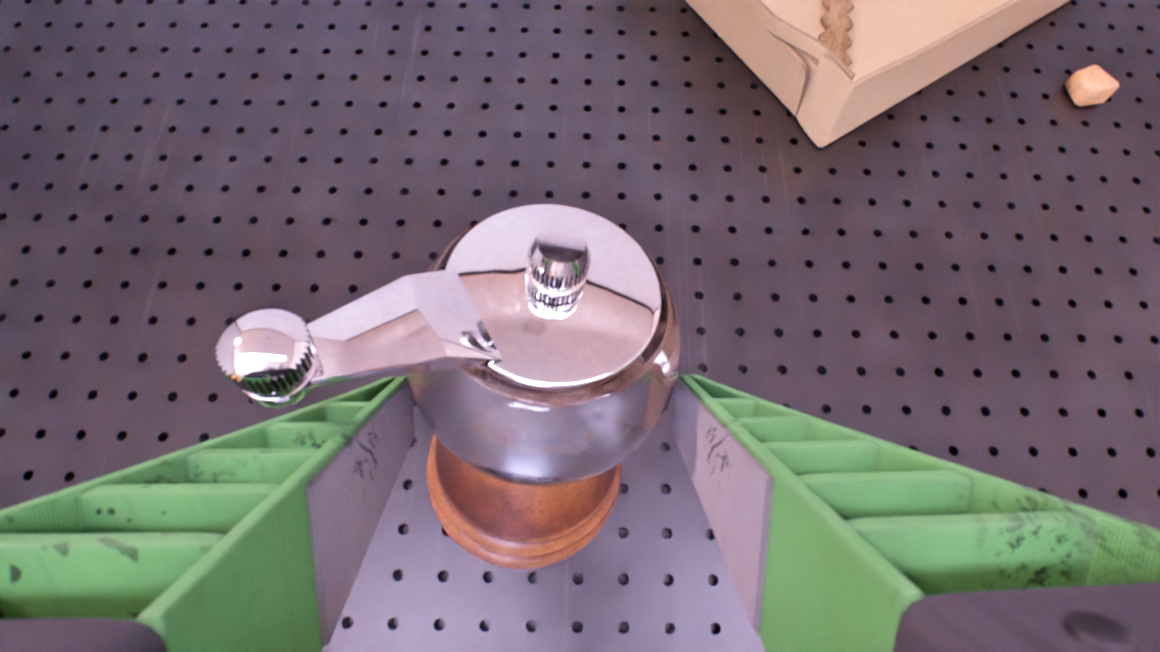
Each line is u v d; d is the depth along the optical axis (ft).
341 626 1.152
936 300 1.404
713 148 1.536
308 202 1.464
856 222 1.471
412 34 1.647
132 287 1.382
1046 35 1.689
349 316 0.329
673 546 1.212
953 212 1.485
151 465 0.268
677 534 1.220
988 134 1.568
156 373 1.314
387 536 1.209
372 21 1.661
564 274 0.345
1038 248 1.456
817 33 1.660
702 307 1.388
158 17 1.657
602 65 1.621
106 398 1.293
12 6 1.665
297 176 1.489
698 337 1.363
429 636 1.149
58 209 1.448
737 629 1.162
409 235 1.438
